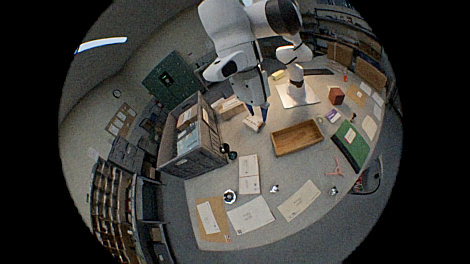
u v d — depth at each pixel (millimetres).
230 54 143
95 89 710
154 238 681
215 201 512
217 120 919
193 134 680
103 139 946
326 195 267
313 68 759
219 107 862
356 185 269
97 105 838
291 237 530
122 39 586
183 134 736
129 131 1848
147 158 2068
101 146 845
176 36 1933
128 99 2064
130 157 1339
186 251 707
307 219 250
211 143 565
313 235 398
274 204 382
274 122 651
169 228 1082
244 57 143
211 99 1477
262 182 478
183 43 2201
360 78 341
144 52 1802
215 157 528
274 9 73
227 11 82
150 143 2141
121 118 1649
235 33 116
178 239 898
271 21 100
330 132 416
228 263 491
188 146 633
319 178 338
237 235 339
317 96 582
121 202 753
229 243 315
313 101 569
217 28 108
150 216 1174
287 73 886
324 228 374
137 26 676
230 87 2755
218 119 921
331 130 417
